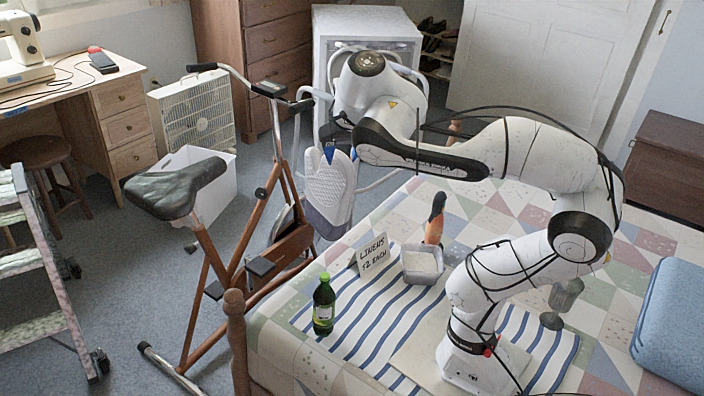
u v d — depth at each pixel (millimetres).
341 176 1242
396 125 892
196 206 2551
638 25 3060
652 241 1849
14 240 2542
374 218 1853
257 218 1955
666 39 3045
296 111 1502
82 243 2556
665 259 1615
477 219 1893
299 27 3385
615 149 3523
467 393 1273
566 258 861
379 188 3131
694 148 2770
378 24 3015
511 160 839
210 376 1985
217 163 1639
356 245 1725
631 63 3219
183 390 1928
